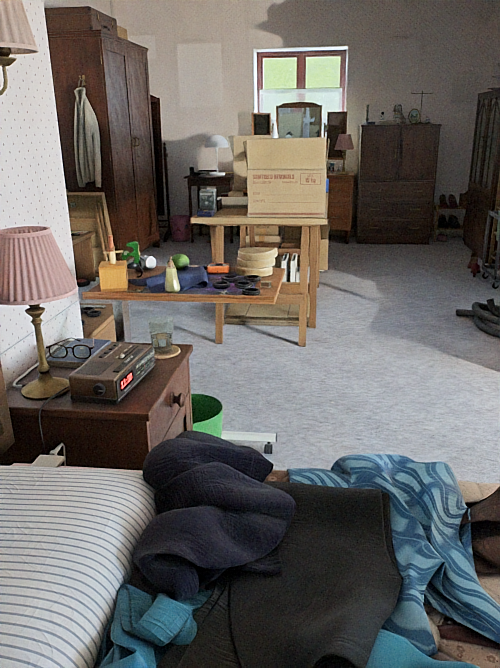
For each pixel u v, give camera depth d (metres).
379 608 0.811
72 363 1.582
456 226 6.289
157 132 6.421
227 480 1.023
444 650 0.829
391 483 1.109
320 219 3.118
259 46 6.232
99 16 4.745
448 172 6.418
